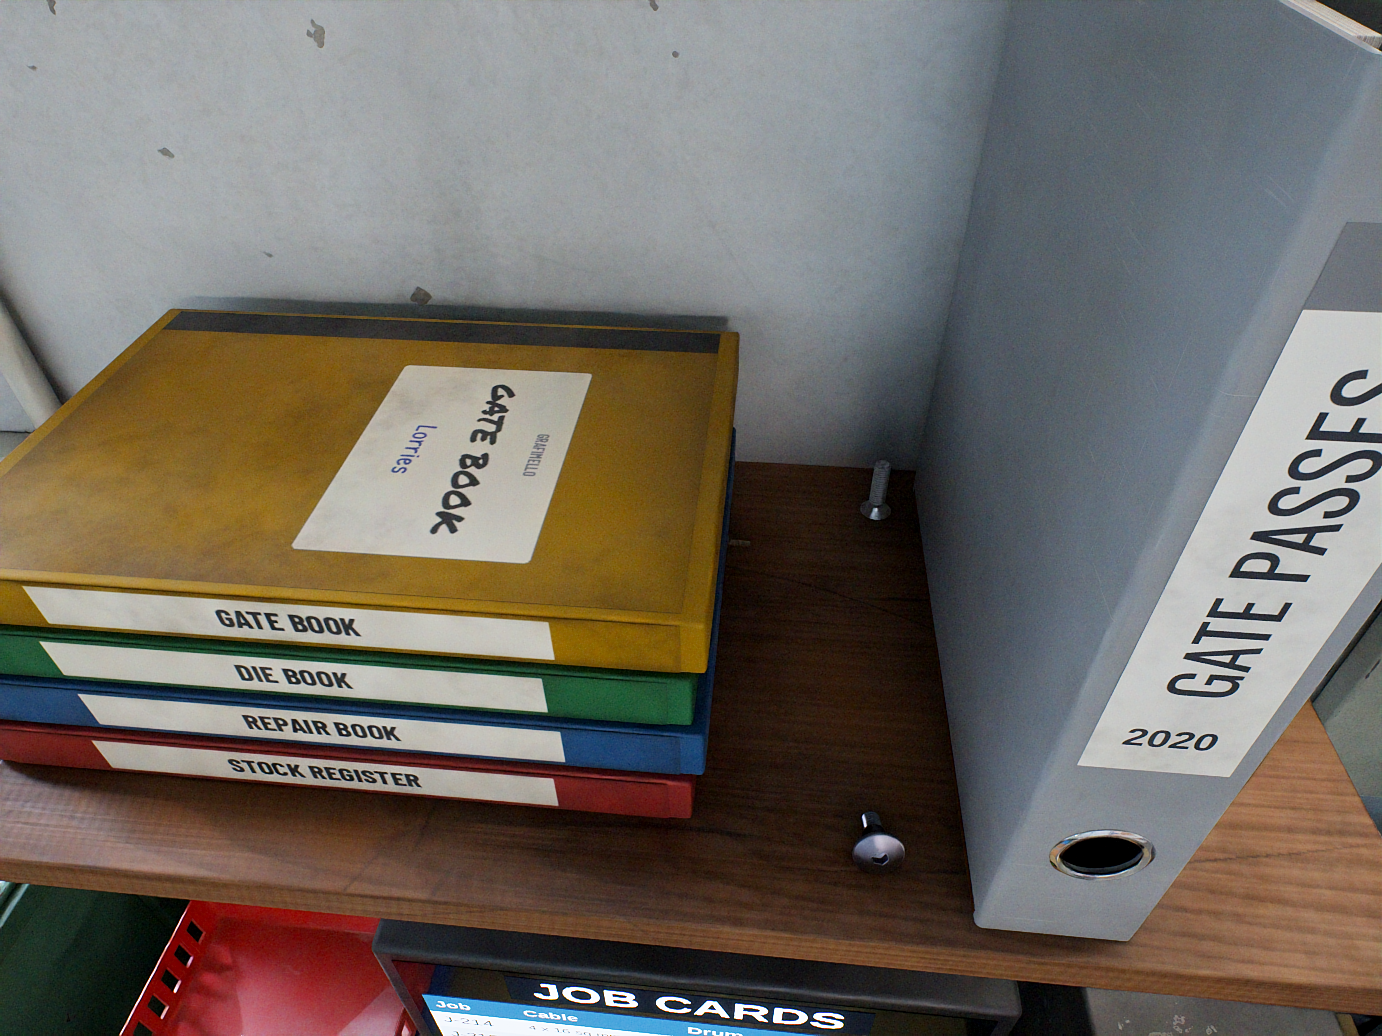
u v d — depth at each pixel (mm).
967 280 426
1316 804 384
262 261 509
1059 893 322
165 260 515
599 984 619
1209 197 191
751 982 602
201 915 923
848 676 438
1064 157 291
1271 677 236
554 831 377
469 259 496
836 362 516
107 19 430
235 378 440
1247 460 192
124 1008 1012
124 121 463
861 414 538
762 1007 616
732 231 470
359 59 431
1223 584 216
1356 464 190
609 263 489
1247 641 228
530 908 353
